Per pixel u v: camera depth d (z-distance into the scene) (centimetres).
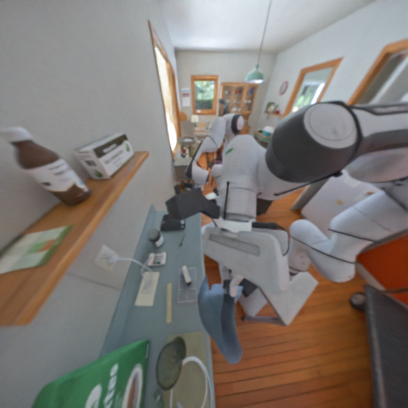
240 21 173.5
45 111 25.2
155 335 44.2
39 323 22.4
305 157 11.8
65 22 29.6
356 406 69.9
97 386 21.0
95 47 39.6
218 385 78.4
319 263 38.9
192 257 67.6
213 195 121.5
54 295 25.3
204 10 151.8
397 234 109.4
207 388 35.1
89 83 37.0
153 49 106.8
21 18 21.4
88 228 21.6
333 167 11.3
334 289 118.3
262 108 376.4
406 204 23.8
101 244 39.9
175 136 254.1
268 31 197.6
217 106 365.5
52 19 26.6
